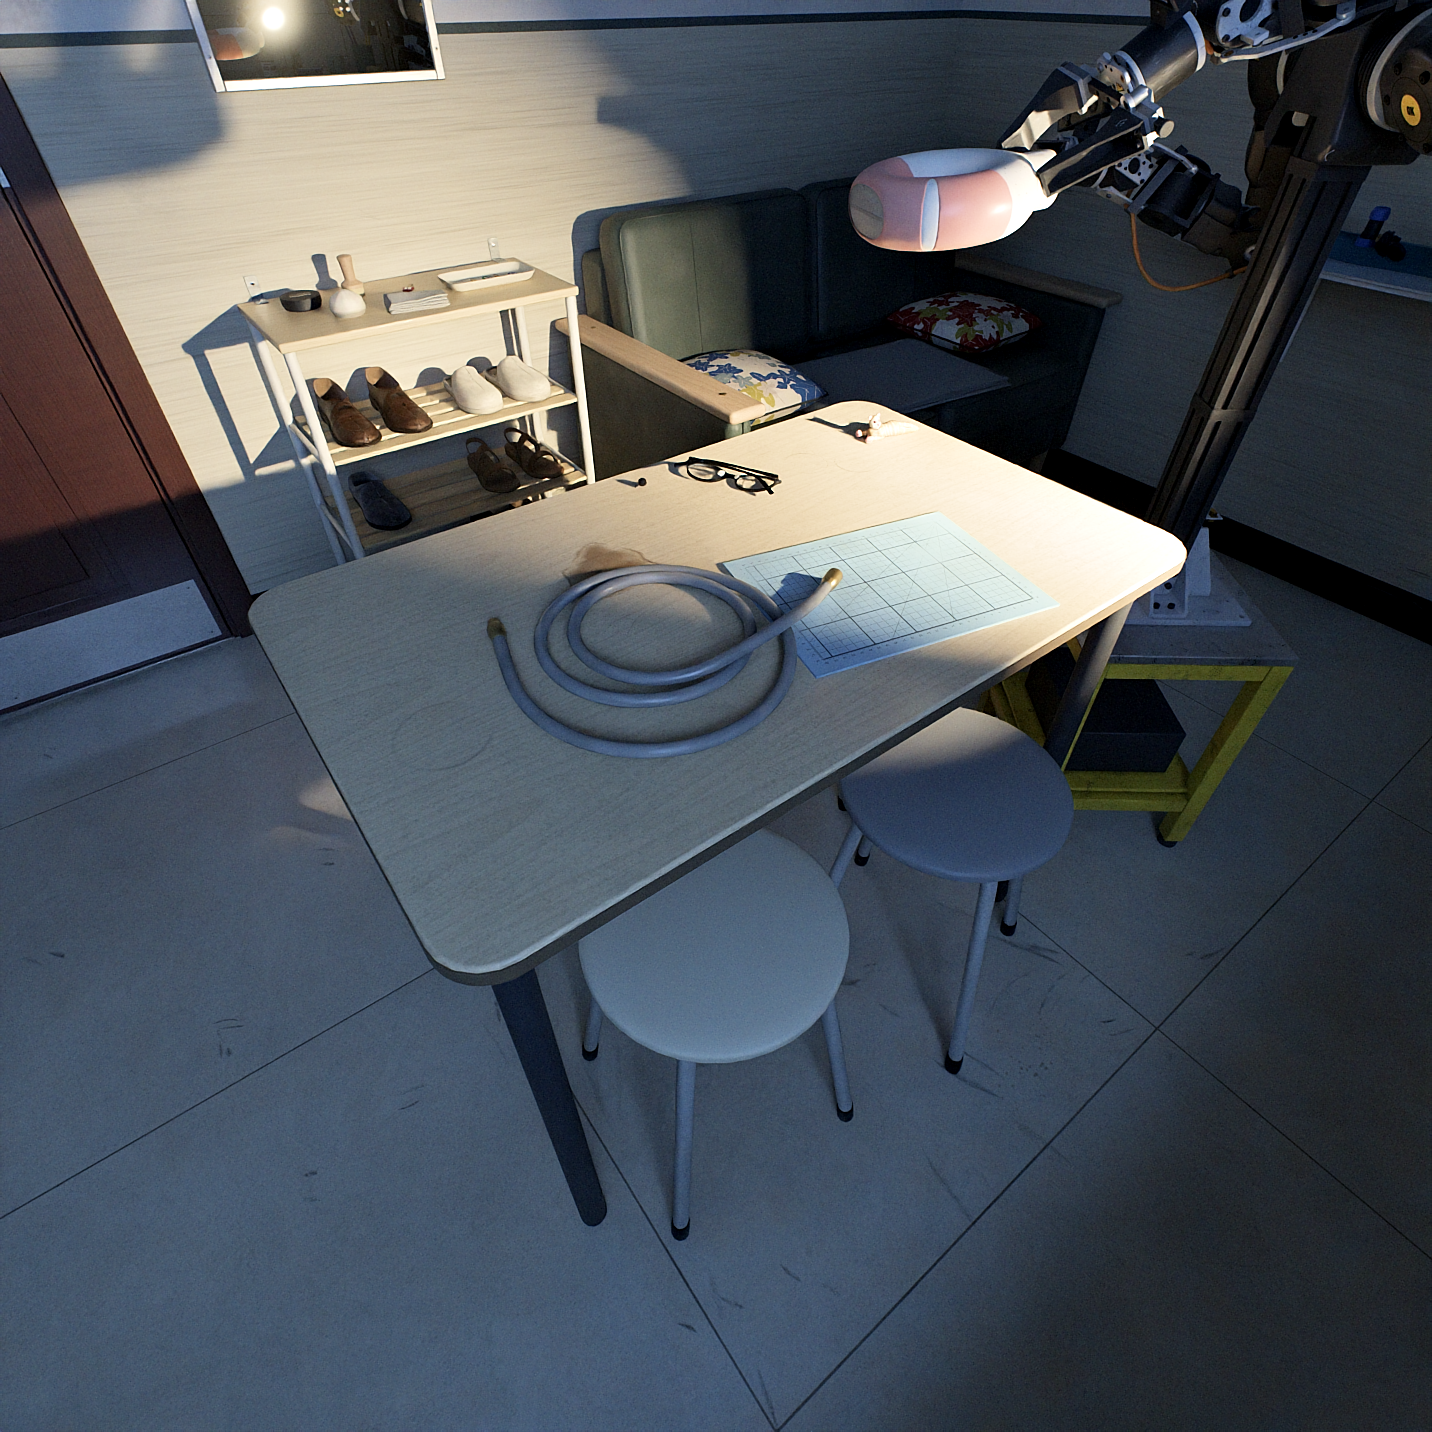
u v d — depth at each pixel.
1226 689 1.882
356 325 1.538
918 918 1.423
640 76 1.875
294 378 1.508
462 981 0.553
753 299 2.108
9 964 1.352
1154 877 1.489
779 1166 1.126
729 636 0.818
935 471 1.091
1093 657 1.059
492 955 0.551
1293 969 1.352
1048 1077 1.218
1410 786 1.658
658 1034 0.810
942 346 2.301
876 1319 0.998
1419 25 0.781
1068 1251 1.052
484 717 0.728
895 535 0.959
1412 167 1.695
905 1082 1.212
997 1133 1.159
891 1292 1.019
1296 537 2.162
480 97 1.705
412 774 0.676
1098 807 1.464
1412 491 1.920
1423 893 1.464
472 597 0.868
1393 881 1.484
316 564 2.043
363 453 1.669
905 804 1.032
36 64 1.308
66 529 1.679
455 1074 1.219
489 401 1.792
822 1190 1.104
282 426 1.821
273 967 1.349
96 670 1.863
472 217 1.823
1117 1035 1.267
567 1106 0.807
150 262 1.528
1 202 1.368
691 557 0.928
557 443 2.273
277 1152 1.138
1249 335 1.045
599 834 0.629
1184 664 1.231
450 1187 1.105
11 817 1.588
